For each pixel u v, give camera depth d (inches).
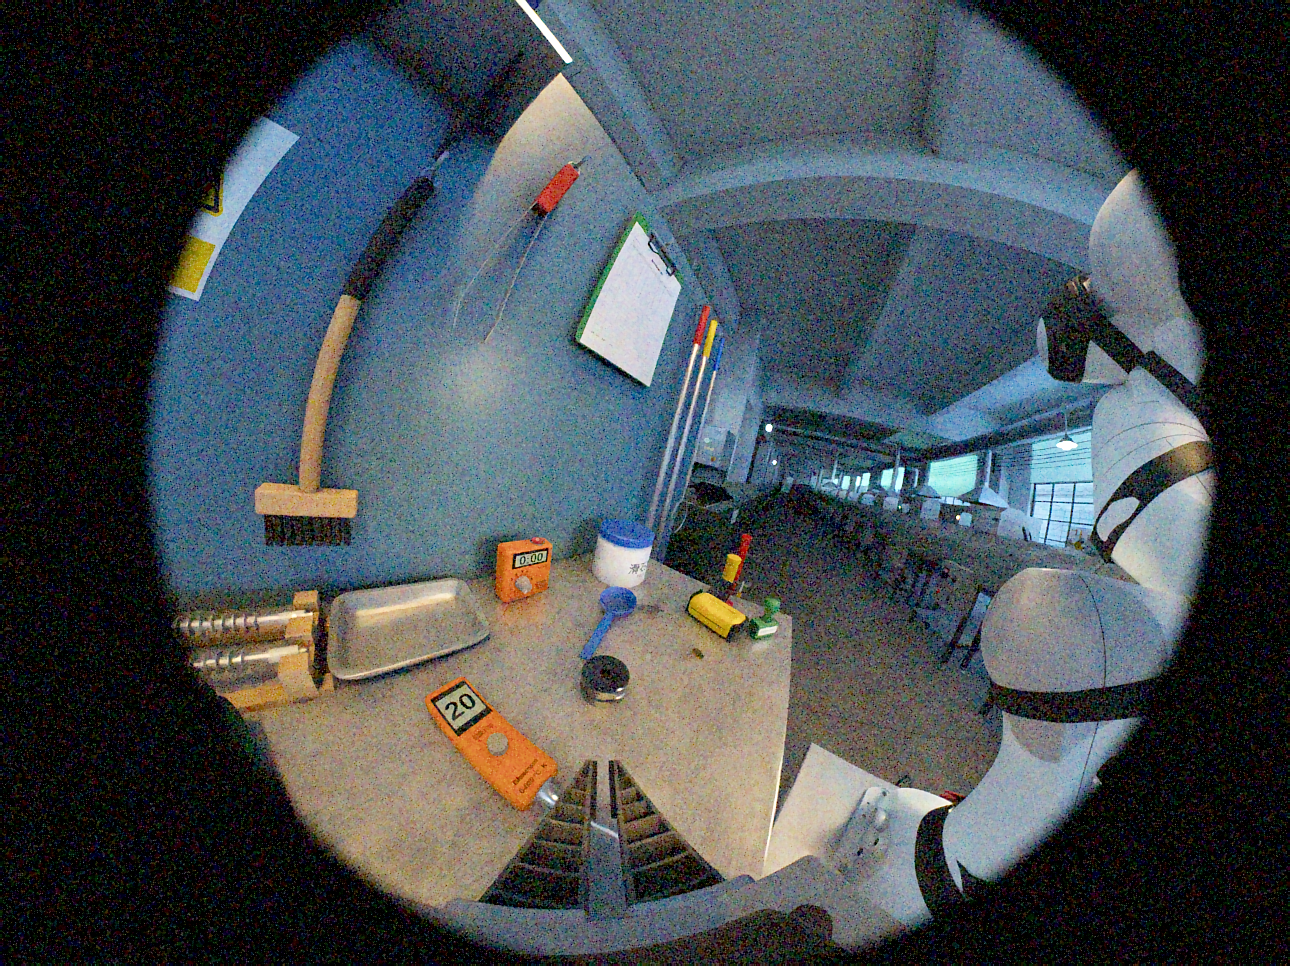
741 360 152.71
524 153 5.99
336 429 3.99
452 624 6.51
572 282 12.03
